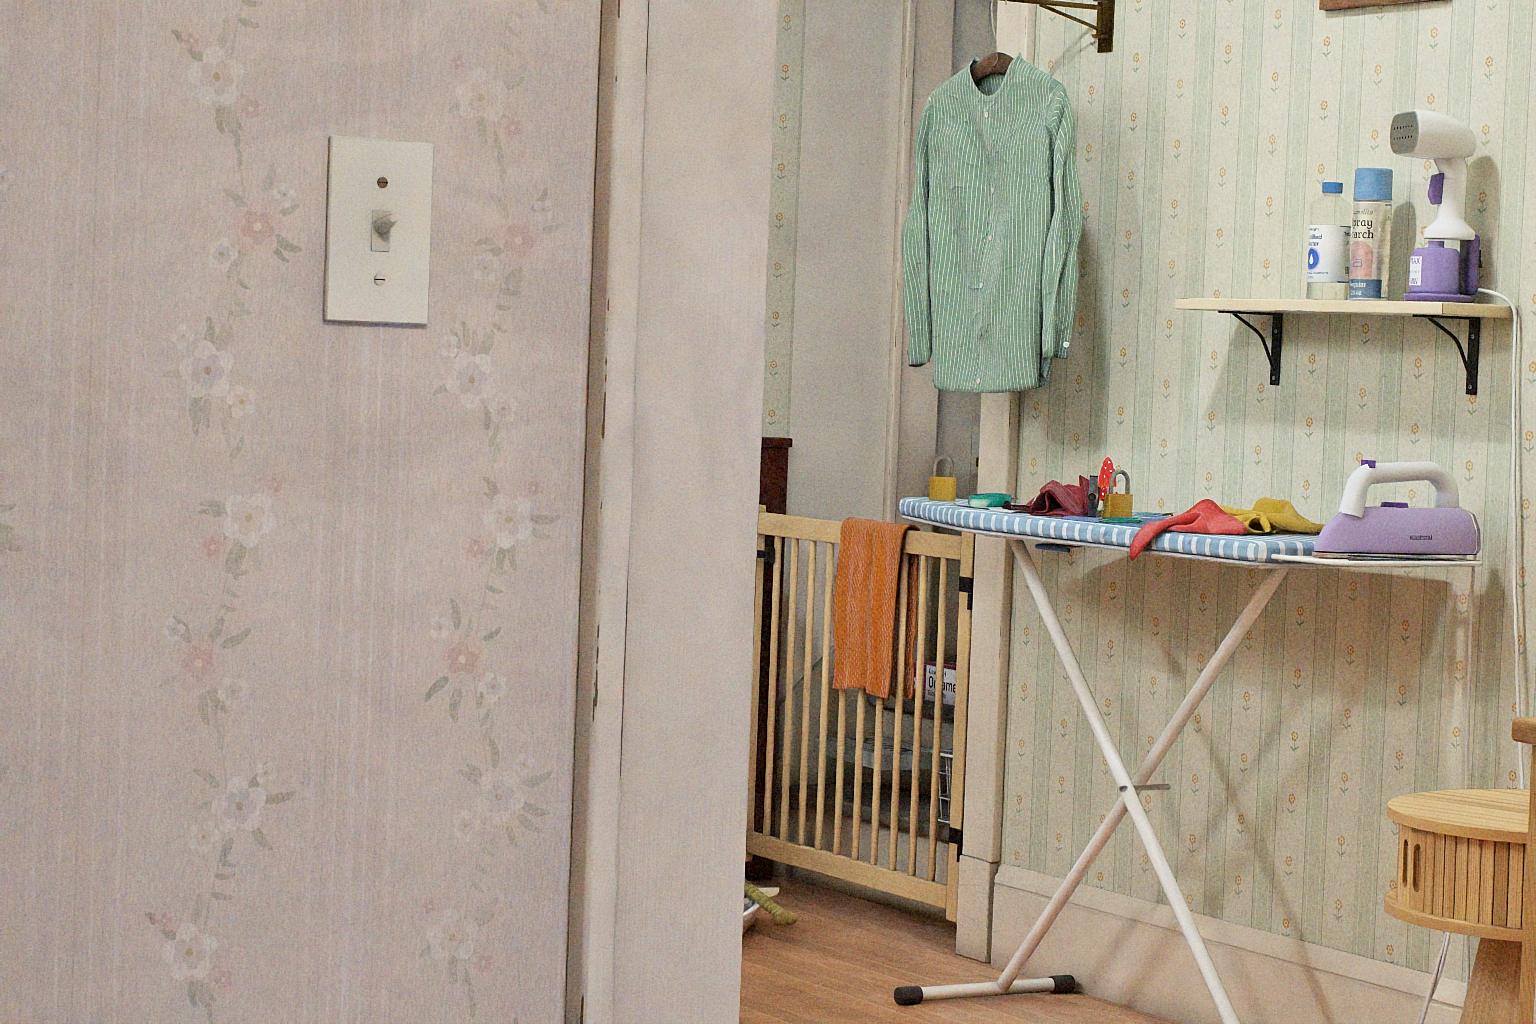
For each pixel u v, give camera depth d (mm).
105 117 2093
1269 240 5896
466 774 2242
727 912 2327
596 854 2263
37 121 2072
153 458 2122
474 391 2228
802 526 7198
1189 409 6079
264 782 2172
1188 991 6037
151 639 2128
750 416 2312
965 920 6619
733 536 2311
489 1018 2262
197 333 2131
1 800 2087
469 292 2222
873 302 7580
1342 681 5727
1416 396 5578
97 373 2100
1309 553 5328
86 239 2091
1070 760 6372
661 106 2263
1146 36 6193
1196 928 5651
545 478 2258
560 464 2263
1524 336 5369
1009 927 6499
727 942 2328
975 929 6591
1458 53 5500
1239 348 5962
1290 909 5836
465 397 2225
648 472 2275
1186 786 6079
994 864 6560
